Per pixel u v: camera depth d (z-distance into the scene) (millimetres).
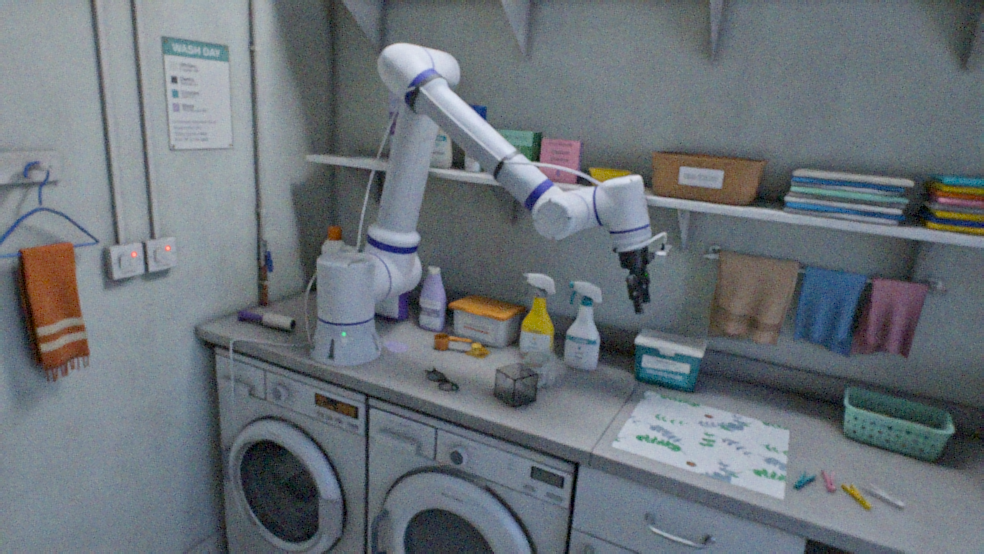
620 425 1459
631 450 1350
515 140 1781
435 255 2185
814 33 1517
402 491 1616
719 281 1663
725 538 1249
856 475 1314
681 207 1516
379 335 1918
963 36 1386
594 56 1778
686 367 1638
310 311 2091
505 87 1927
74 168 1502
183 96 1722
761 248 1678
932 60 1421
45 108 1422
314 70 2146
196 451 1989
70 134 1480
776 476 1287
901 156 1487
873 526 1146
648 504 1314
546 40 1834
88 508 1694
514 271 2050
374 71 2142
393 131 1984
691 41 1650
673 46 1674
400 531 1649
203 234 1864
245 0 1846
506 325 1865
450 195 2104
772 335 1628
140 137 1635
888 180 1332
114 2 1515
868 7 1456
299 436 1781
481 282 2119
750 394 1678
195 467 1997
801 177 1417
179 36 1681
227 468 1967
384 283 1751
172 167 1733
